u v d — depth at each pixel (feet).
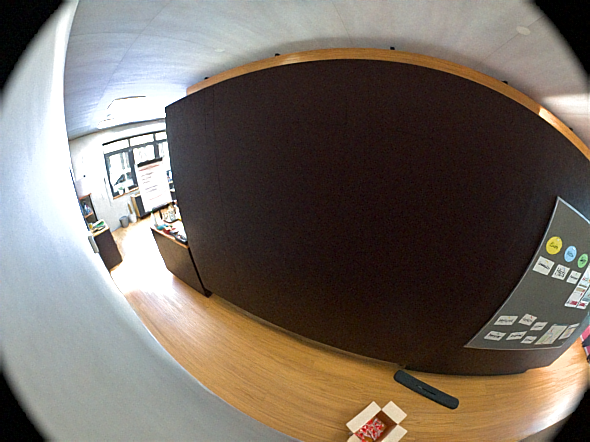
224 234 4.424
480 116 1.307
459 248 2.213
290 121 2.527
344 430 3.055
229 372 4.631
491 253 1.933
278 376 4.696
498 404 1.791
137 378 0.424
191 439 0.277
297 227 3.376
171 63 3.783
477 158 1.588
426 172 2.047
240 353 5.317
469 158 1.653
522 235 1.506
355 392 4.129
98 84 2.480
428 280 2.684
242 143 3.047
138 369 0.538
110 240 7.775
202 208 4.384
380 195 2.492
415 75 1.496
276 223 3.544
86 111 3.733
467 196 1.873
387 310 3.353
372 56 3.571
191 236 5.293
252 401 3.863
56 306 0.171
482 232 1.923
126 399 0.210
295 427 3.215
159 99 7.468
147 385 0.456
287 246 3.690
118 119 7.689
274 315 5.202
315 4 1.943
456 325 2.738
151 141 14.261
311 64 1.960
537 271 1.391
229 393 3.985
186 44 2.921
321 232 3.208
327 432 3.047
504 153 1.311
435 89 1.468
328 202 2.900
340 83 1.971
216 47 3.634
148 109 8.727
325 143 2.487
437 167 1.943
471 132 1.484
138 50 2.128
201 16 1.865
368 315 3.631
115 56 1.751
